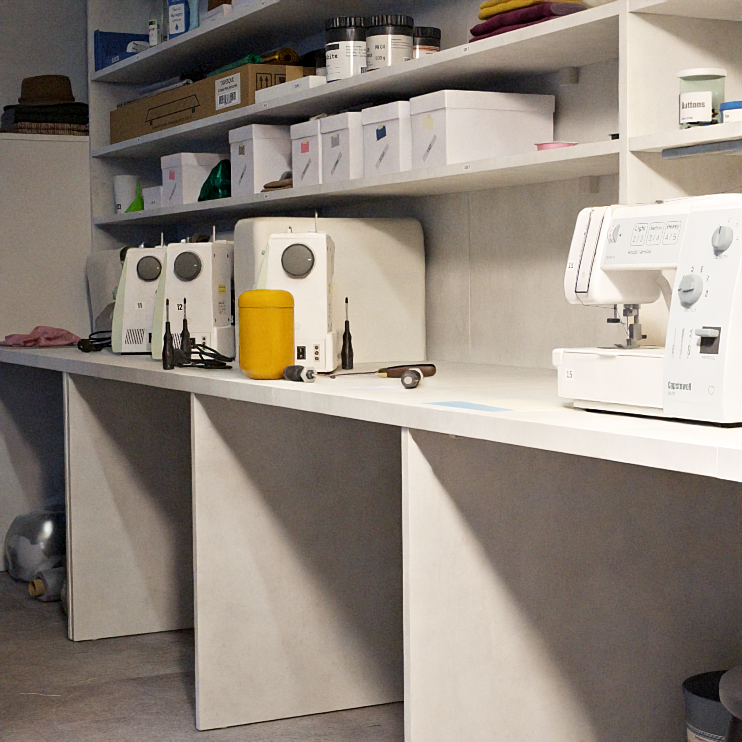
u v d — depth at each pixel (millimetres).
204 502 3201
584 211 2212
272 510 3271
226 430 3216
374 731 3214
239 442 3231
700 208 1982
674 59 2549
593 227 2178
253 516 3252
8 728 3264
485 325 3492
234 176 4093
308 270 3082
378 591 3394
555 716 2499
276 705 3295
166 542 4148
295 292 3107
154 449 4122
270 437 3262
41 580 4560
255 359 2972
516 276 3369
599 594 2528
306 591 3315
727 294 1896
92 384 4037
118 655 3902
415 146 3201
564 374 2196
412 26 3391
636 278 2178
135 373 3503
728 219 1926
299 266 3083
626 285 2171
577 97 3140
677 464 1767
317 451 3313
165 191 4572
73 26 5594
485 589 2429
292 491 3290
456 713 2415
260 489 3257
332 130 3541
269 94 3838
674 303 1985
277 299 2968
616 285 2163
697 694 2566
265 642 3277
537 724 2484
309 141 3662
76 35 5600
